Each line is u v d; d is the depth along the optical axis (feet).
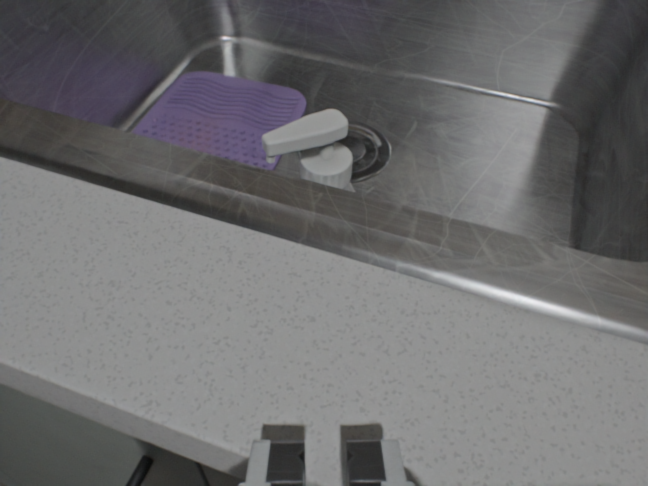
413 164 1.737
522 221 1.586
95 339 0.692
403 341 0.696
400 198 1.639
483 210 1.612
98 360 0.674
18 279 0.749
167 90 1.950
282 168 1.717
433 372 0.670
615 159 1.438
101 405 0.655
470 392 0.654
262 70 2.058
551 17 1.751
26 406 1.405
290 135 1.029
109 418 0.685
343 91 1.982
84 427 1.349
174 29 1.988
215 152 1.744
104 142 0.922
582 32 1.746
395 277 0.760
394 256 0.768
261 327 0.706
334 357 0.680
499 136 1.829
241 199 0.836
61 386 0.656
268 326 0.707
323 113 1.073
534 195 1.654
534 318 0.722
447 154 1.769
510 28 1.815
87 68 1.631
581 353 0.690
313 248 0.792
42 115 0.965
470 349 0.691
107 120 1.761
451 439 0.618
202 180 0.868
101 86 1.702
